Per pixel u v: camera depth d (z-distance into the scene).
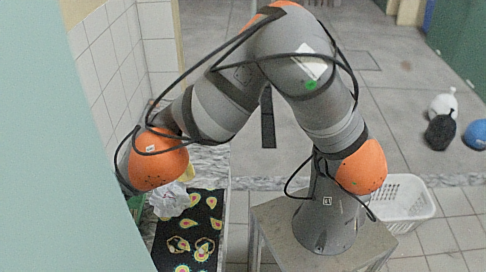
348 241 0.981
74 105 0.274
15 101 0.191
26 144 0.204
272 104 3.205
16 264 0.184
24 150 0.202
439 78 3.735
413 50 4.408
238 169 2.501
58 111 0.247
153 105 0.543
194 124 0.579
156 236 1.067
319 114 0.574
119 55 1.328
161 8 1.475
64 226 0.252
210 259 1.002
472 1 3.380
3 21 0.172
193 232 1.086
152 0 1.448
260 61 0.498
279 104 3.214
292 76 0.479
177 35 1.636
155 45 1.603
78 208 0.279
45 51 0.224
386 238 1.024
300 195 1.191
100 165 0.330
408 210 2.103
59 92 0.248
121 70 1.360
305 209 0.995
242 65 0.523
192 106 0.581
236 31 4.800
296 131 2.873
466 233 1.940
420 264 1.790
